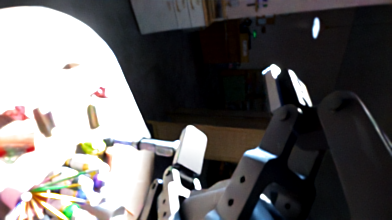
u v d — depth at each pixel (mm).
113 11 1699
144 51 2199
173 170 127
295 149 81
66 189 551
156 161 2576
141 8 1824
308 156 74
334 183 4976
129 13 1909
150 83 2356
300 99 78
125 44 1885
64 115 552
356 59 4088
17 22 454
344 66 4730
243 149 1974
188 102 3596
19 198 398
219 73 5987
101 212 612
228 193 66
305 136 67
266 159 61
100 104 688
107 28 1648
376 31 3315
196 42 3860
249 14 1922
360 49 3912
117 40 1776
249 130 1863
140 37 2111
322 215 5664
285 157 64
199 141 156
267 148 70
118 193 850
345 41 4528
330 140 51
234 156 2046
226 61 3876
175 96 3051
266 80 98
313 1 1664
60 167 565
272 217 59
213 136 2053
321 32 3109
